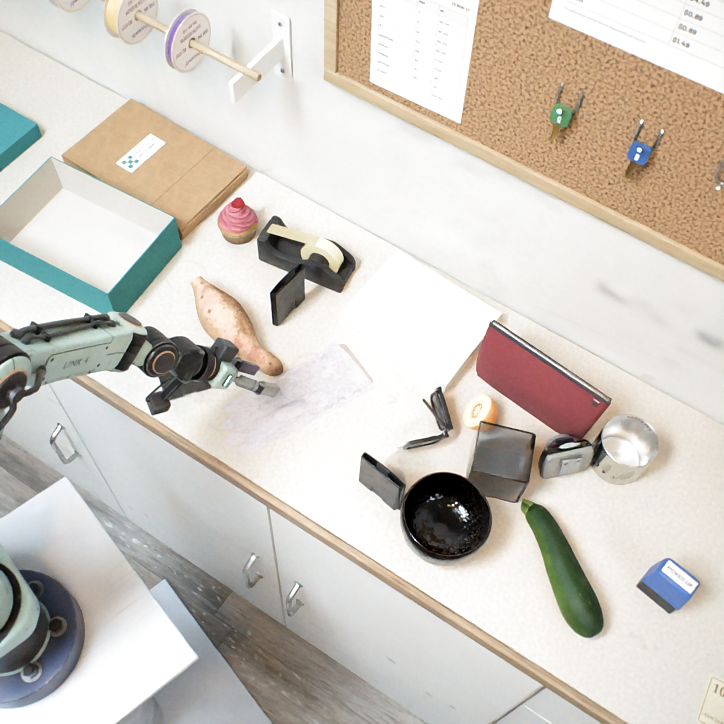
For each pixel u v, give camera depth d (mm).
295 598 1588
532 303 1325
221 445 1211
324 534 1156
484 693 1328
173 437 1212
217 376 1061
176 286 1339
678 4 825
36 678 1068
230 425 1225
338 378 1273
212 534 1572
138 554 2047
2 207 1305
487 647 1113
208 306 1258
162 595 1990
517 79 1001
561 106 977
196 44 1146
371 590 1242
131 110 1478
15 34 1583
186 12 1129
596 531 1184
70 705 1099
